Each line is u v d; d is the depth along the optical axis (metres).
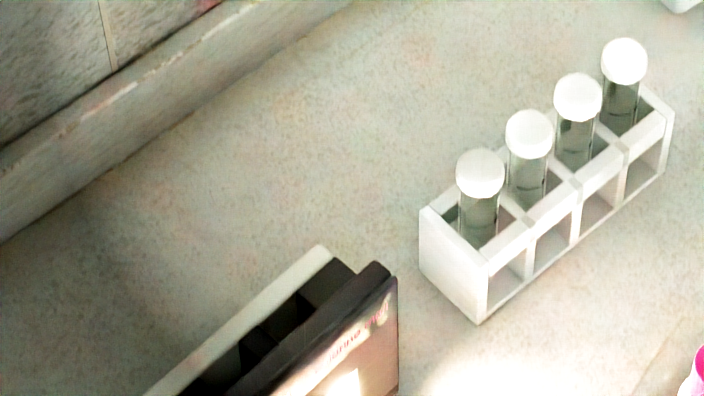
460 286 0.926
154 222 0.964
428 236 0.921
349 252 0.958
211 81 0.996
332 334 0.822
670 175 0.991
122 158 0.981
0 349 0.922
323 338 0.821
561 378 0.923
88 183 0.974
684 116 1.013
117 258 0.952
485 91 1.017
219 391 0.863
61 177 0.954
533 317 0.942
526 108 1.012
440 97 1.014
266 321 0.859
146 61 0.958
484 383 0.920
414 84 1.018
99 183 0.976
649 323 0.942
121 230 0.961
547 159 0.910
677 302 0.949
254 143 0.993
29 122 0.934
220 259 0.954
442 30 1.039
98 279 0.945
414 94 1.014
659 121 0.949
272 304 0.859
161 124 0.988
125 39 0.947
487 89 1.018
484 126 1.004
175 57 0.961
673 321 0.943
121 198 0.971
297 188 0.978
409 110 1.008
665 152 0.976
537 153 0.893
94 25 0.923
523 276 0.944
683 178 0.991
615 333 0.938
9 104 0.914
